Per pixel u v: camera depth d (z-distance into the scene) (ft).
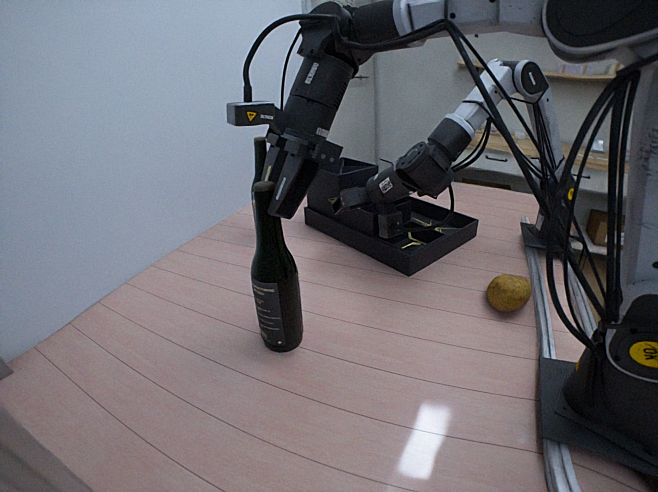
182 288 2.016
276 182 1.318
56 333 1.583
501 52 5.724
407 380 1.341
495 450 0.975
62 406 1.156
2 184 1.259
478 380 1.291
